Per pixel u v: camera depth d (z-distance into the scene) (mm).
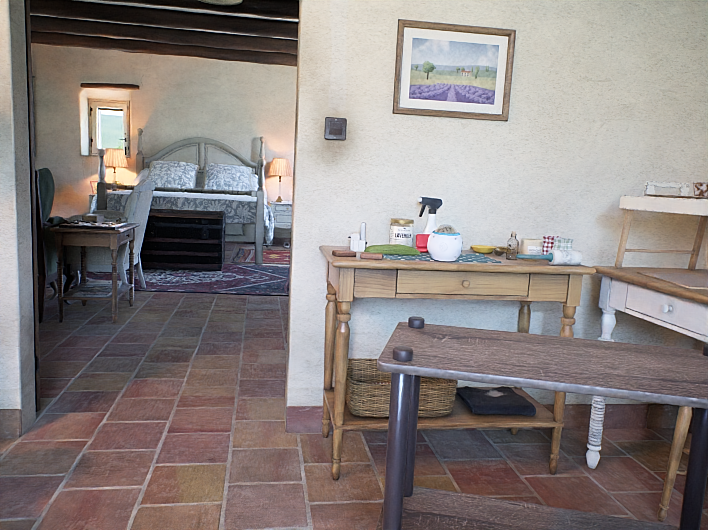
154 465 2073
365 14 2204
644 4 2356
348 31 2204
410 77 2258
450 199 2356
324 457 2192
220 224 6177
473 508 1169
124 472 2012
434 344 1040
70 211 8604
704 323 1660
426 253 2173
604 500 1994
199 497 1879
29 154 2289
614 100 2397
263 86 8744
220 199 6786
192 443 2251
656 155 2459
